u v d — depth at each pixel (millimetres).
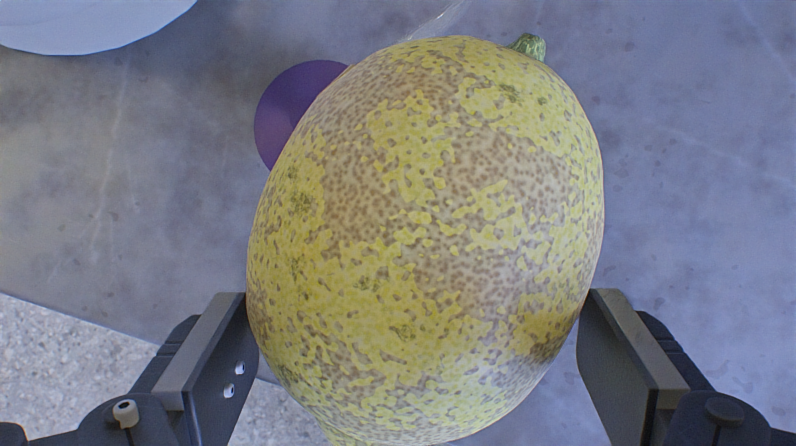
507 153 97
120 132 236
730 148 220
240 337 121
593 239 109
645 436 96
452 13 229
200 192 233
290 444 1130
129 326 234
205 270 232
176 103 235
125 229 235
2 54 241
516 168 97
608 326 111
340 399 104
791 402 216
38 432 1164
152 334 233
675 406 93
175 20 236
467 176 95
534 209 98
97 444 82
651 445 95
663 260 221
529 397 222
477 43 109
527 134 99
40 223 237
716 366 218
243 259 231
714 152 221
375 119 100
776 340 217
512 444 222
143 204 235
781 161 219
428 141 97
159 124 235
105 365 1159
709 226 220
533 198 98
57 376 1165
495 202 95
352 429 110
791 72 220
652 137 222
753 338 218
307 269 100
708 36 222
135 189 235
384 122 99
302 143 110
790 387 216
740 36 221
